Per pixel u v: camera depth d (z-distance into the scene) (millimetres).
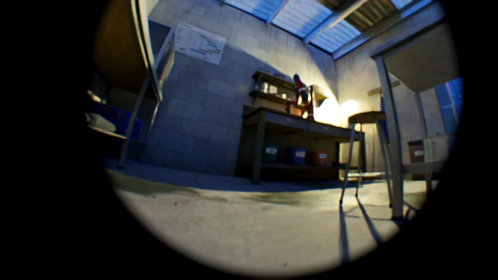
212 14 2858
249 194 1080
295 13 3345
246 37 3084
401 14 2761
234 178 1945
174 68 2224
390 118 677
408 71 852
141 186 680
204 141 2130
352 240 384
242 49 2947
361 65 3535
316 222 576
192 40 2500
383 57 798
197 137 2100
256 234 435
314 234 453
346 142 3147
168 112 2006
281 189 1451
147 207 449
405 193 1014
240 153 2242
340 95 3861
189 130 2076
